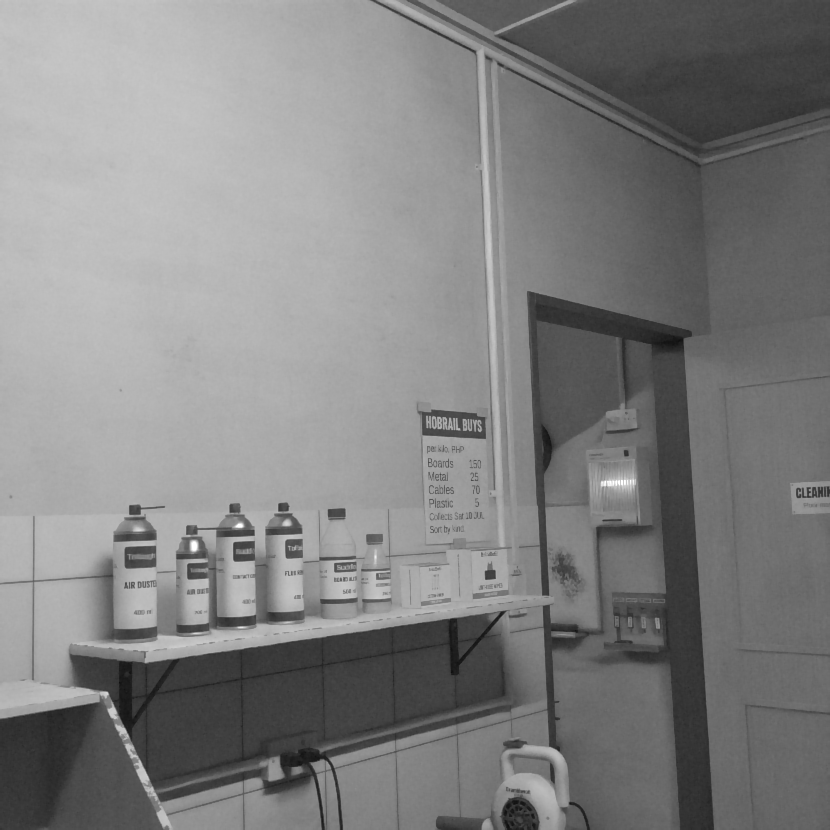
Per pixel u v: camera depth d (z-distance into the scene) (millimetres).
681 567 3258
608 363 3684
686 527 3254
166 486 1779
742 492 3088
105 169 1749
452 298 2418
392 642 2153
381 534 1989
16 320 1603
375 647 2115
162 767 1717
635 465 3493
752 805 3013
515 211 2646
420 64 2413
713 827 3140
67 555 1626
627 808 3536
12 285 1604
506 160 2637
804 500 2955
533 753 2046
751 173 3364
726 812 3070
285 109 2075
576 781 3677
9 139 1624
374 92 2282
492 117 2610
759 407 3064
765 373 3057
